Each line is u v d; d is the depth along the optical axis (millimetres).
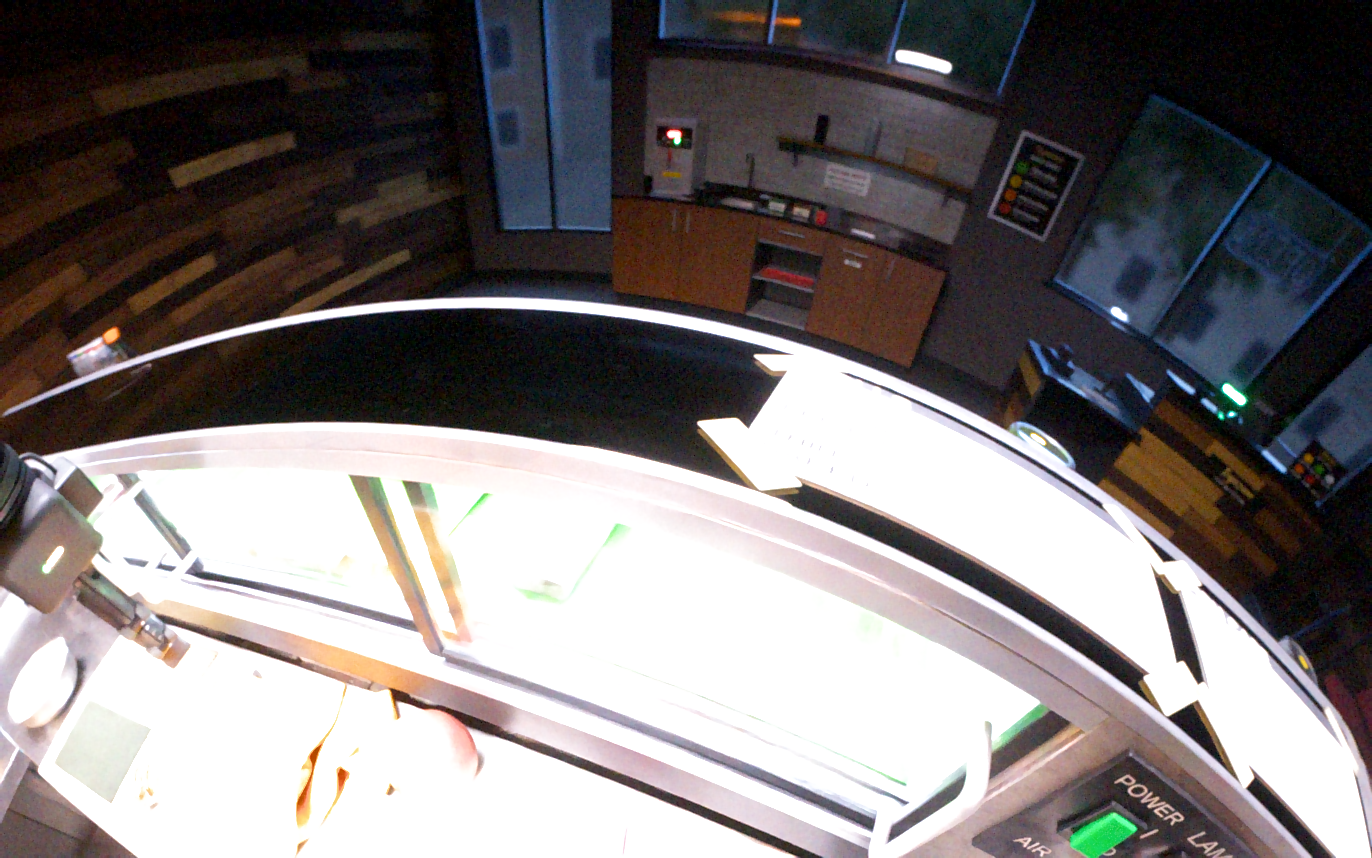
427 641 355
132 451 207
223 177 936
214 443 195
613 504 179
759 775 345
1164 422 1166
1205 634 152
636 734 353
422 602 314
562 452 163
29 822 967
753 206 1725
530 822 427
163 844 447
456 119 1499
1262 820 127
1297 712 144
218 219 1103
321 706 477
